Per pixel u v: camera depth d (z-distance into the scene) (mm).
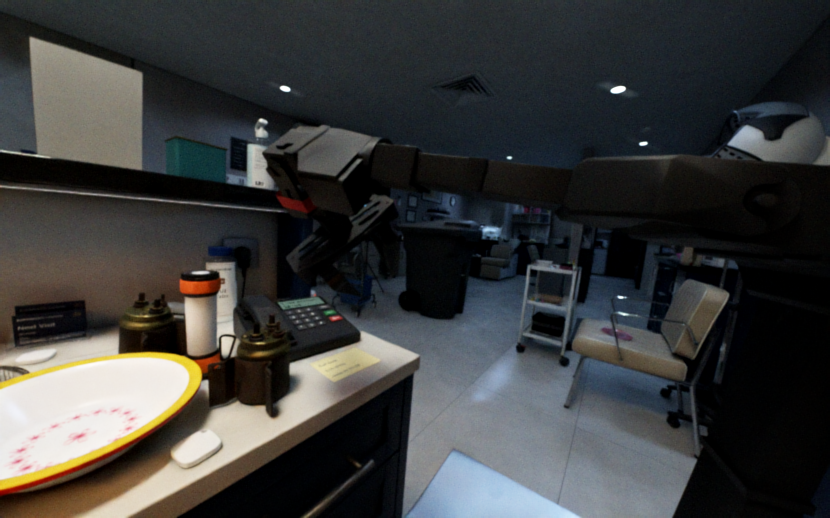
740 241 104
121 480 231
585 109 3053
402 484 560
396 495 547
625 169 121
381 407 468
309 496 373
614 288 6160
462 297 3326
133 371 344
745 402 139
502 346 2444
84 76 463
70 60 445
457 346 2380
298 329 517
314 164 205
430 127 3966
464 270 3241
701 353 1881
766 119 1088
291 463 335
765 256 133
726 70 2140
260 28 2101
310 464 368
